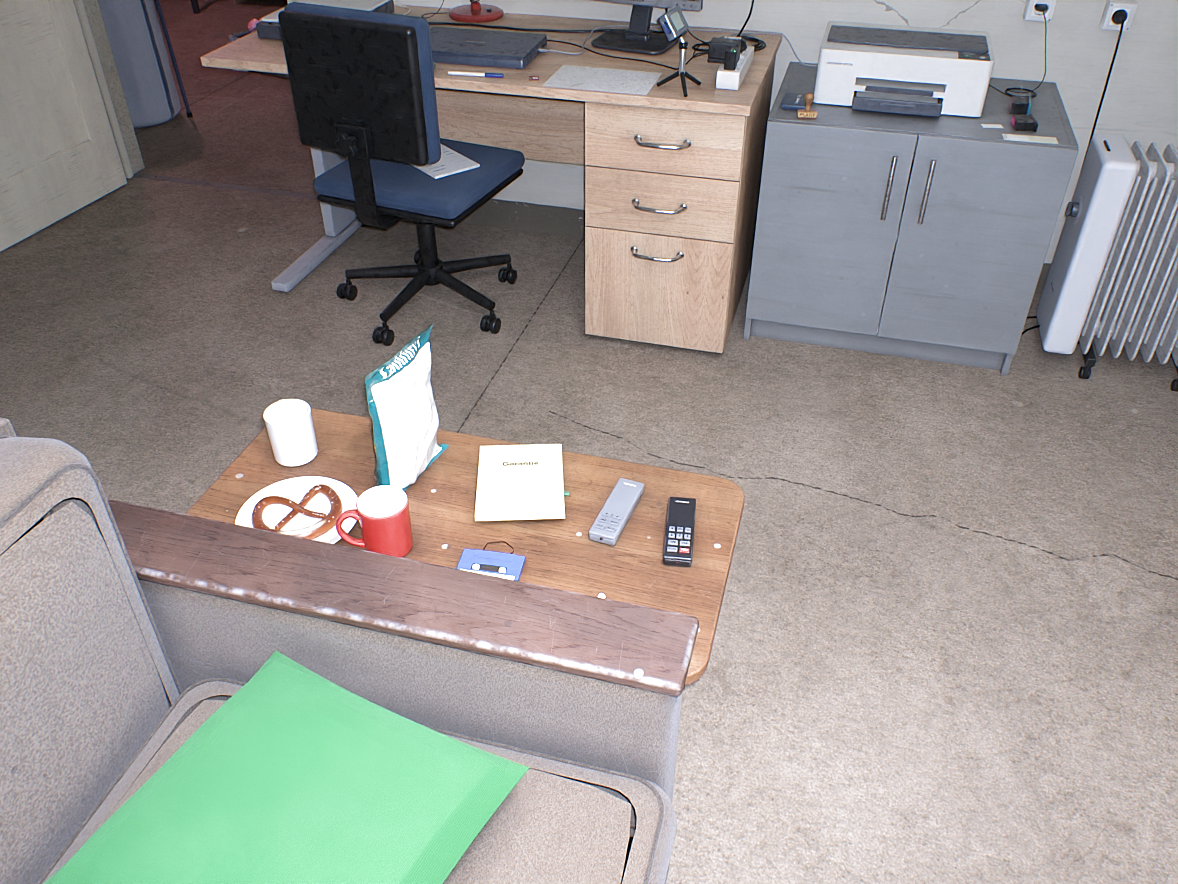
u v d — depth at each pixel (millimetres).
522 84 2452
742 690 1854
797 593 2059
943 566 2126
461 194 2639
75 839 1163
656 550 1554
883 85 2532
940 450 2461
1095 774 1710
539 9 3020
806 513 2265
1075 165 2874
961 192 2458
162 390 2661
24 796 1110
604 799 1202
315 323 2957
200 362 2777
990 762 1729
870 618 2003
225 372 2735
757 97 2447
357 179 2567
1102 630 1979
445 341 2876
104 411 2580
